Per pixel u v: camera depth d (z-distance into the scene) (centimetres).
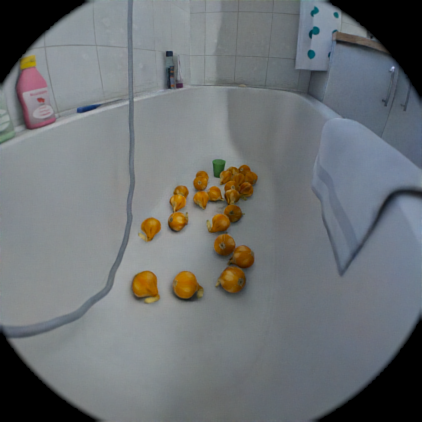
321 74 90.6
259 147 135.1
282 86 124.6
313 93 104.6
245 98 127.4
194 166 127.4
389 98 75.5
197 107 126.3
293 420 17.4
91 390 29.2
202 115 131.7
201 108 129.2
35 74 37.2
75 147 50.6
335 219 32.5
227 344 46.5
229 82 131.3
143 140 81.2
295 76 119.4
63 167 47.9
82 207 55.2
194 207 93.0
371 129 84.7
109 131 62.2
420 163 84.7
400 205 19.0
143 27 75.9
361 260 23.4
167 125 99.3
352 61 72.8
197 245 73.7
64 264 49.0
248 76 126.5
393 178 20.8
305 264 45.3
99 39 56.9
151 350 44.7
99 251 61.3
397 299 14.4
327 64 80.2
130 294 57.0
